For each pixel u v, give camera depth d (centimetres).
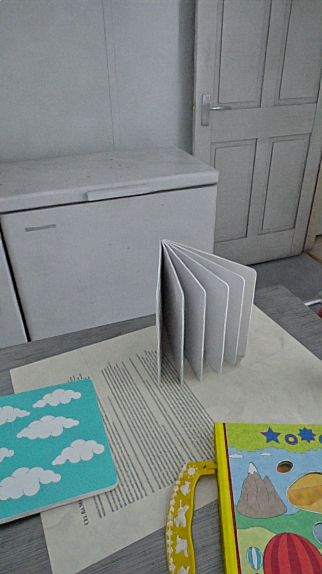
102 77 188.3
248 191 236.1
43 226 149.3
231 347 55.5
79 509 39.8
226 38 187.1
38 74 178.6
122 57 186.9
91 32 177.5
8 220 143.6
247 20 186.3
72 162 177.3
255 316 67.1
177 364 55.2
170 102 205.2
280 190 243.2
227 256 254.7
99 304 176.3
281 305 69.8
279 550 34.2
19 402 50.2
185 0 184.0
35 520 39.0
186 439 46.6
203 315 48.0
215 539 37.2
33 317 167.9
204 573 34.9
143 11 180.4
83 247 159.5
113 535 37.6
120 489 41.5
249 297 52.8
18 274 155.8
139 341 62.0
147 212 161.5
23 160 194.8
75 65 181.9
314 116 224.7
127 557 36.0
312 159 239.3
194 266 52.9
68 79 183.7
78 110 192.0
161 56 192.6
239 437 44.0
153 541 37.2
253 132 216.5
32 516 39.3
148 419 49.2
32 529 38.3
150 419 49.2
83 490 40.5
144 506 39.9
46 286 162.6
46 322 171.4
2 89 176.8
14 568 35.5
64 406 49.9
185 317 55.1
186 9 186.0
